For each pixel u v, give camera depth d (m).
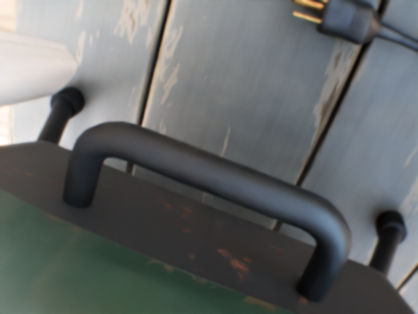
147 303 0.124
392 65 0.228
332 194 0.284
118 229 0.156
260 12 0.234
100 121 0.303
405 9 0.209
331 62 0.238
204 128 0.283
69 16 0.264
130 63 0.272
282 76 0.251
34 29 0.276
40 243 0.130
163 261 0.146
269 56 0.246
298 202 0.130
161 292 0.130
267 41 0.242
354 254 0.306
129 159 0.136
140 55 0.267
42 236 0.133
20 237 0.129
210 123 0.280
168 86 0.274
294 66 0.245
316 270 0.145
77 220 0.151
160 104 0.282
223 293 0.137
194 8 0.242
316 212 0.130
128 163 0.317
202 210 0.205
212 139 0.286
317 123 0.261
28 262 0.122
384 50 0.225
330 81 0.244
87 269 0.128
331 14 0.200
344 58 0.235
